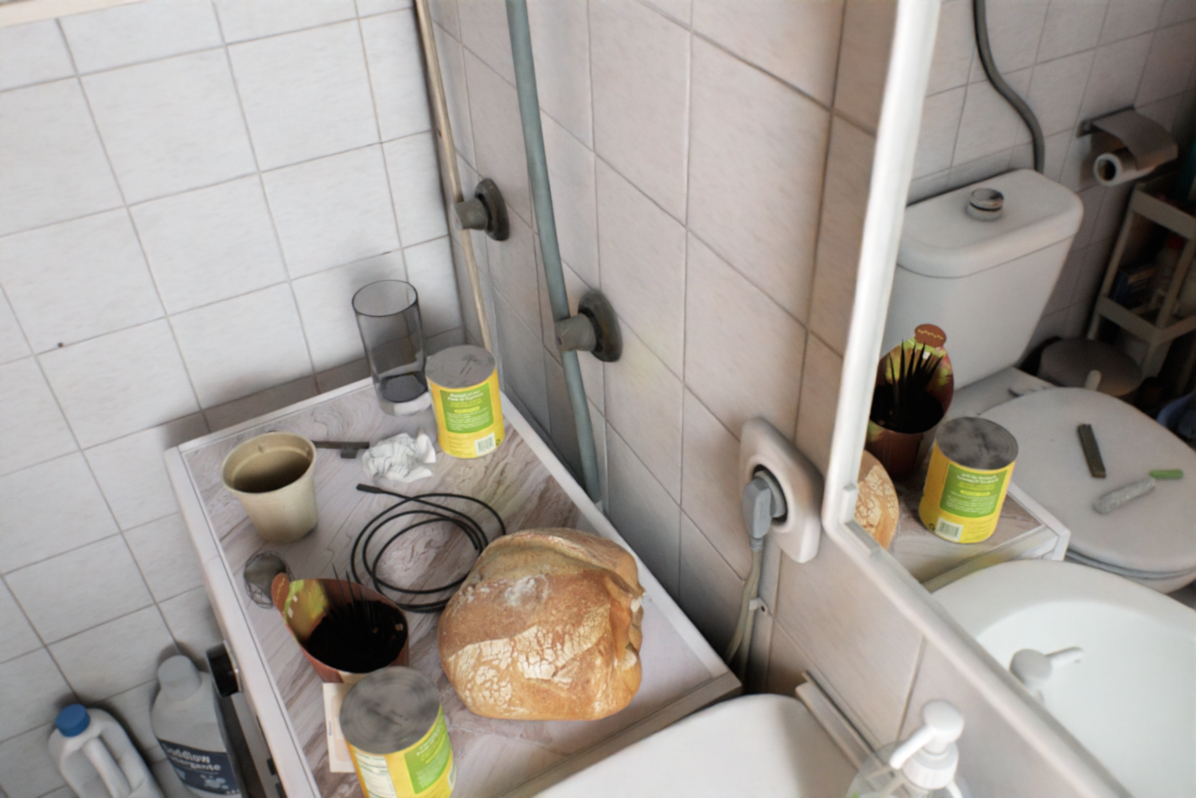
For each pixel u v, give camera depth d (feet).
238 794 5.236
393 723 2.496
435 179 4.353
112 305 3.981
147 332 4.112
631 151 2.692
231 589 3.280
